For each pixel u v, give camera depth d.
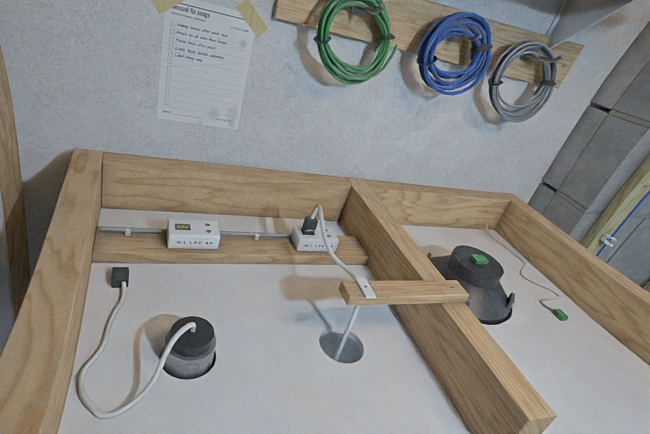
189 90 0.770
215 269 0.704
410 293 0.602
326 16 0.702
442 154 1.040
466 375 0.578
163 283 0.646
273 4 0.736
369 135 0.944
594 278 0.891
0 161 0.642
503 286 0.906
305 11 0.741
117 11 0.674
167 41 0.716
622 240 1.206
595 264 0.893
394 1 0.779
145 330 0.565
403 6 0.790
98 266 0.640
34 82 0.695
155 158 0.773
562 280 0.953
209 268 0.702
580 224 1.105
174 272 0.672
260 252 0.739
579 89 1.059
